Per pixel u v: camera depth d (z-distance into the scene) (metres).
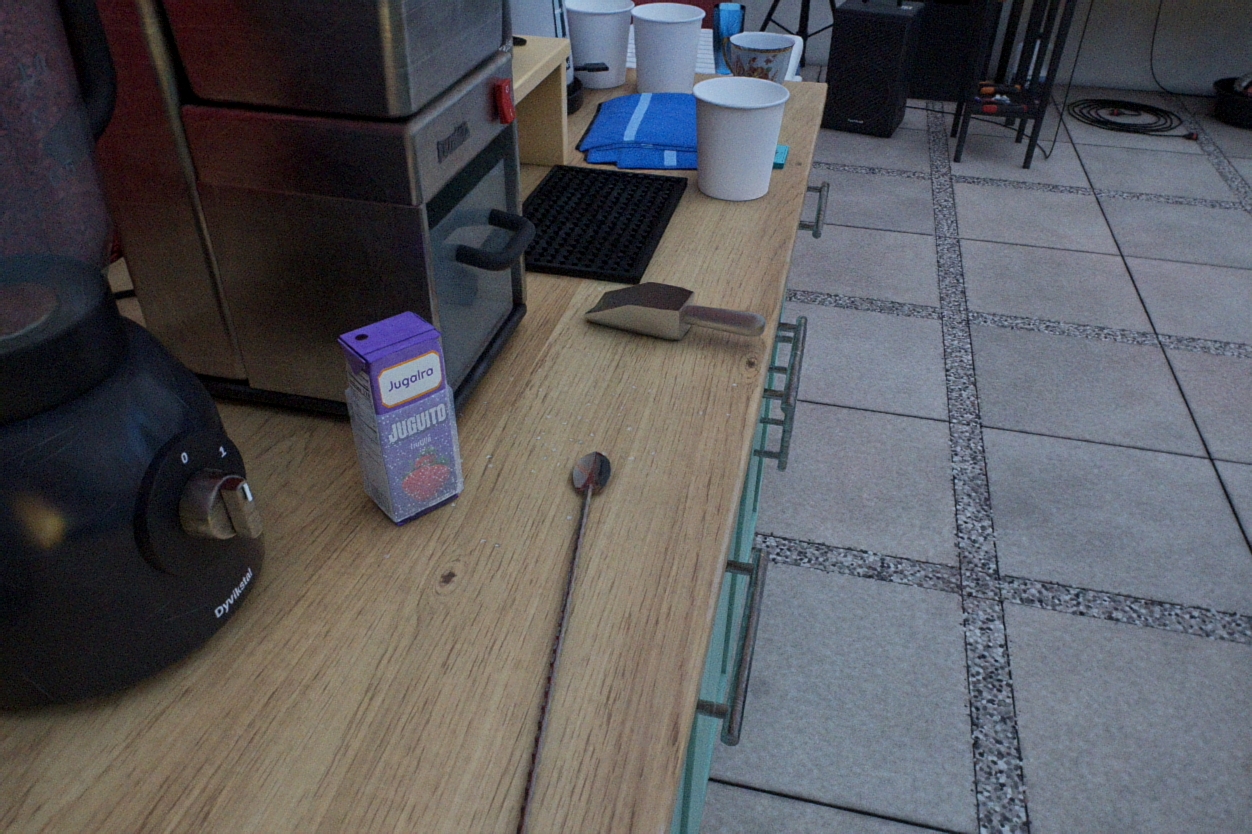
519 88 0.849
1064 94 4.332
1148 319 2.620
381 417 0.514
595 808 0.416
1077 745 1.489
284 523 0.564
